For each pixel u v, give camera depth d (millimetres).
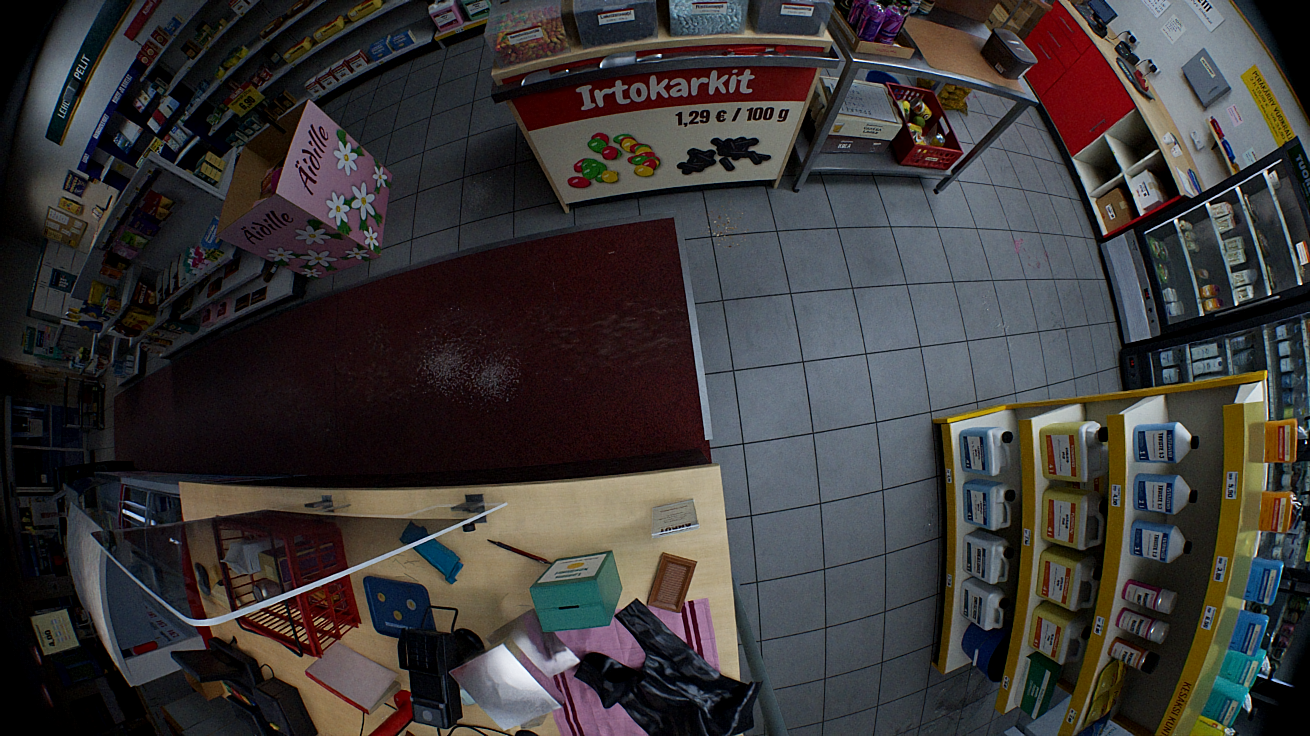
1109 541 585
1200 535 352
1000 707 863
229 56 1153
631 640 670
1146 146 1022
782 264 1673
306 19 1405
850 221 1679
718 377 1636
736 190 1724
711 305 1671
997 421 1400
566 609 542
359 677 617
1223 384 315
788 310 1650
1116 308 1523
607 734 644
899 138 1430
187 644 579
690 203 1728
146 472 1438
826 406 1597
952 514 1388
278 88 1864
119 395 2036
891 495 1536
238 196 1163
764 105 1136
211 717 1061
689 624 668
